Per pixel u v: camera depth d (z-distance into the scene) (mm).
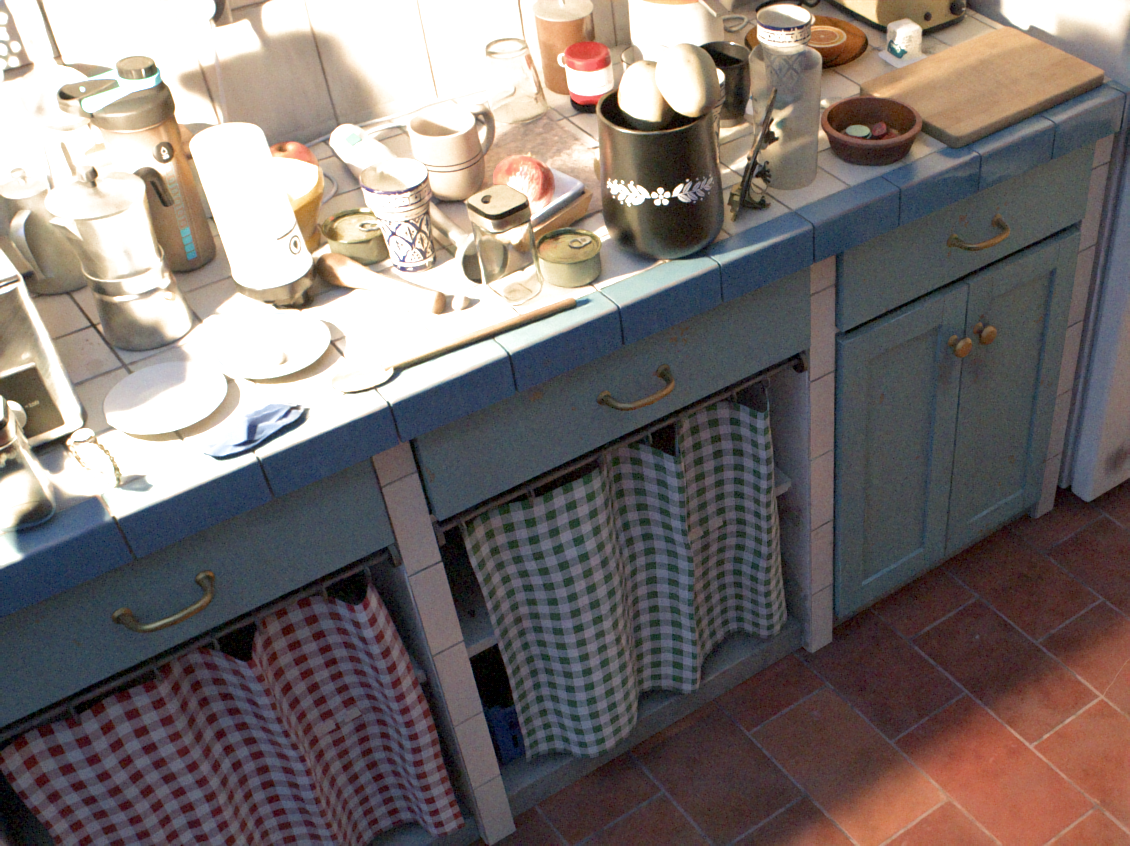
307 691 1796
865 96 1976
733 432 2028
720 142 1964
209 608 1560
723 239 1788
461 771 2058
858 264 1941
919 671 2448
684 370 1836
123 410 1507
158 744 1658
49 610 1432
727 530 2180
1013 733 2357
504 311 1667
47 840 1715
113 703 1592
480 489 1722
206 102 1819
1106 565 2643
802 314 1925
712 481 2085
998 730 2359
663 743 2324
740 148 1953
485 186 1857
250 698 1701
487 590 1874
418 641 1866
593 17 2118
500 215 1575
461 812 2147
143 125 1564
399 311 1663
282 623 1700
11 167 1712
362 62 1924
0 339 1369
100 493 1429
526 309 1672
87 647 1486
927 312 2106
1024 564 2640
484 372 1603
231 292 1682
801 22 2011
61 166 1749
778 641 2419
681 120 1743
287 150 1803
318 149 1925
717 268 1750
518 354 1621
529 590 1939
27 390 1408
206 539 1506
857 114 1981
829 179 1899
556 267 1680
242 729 1758
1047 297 2307
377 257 1724
